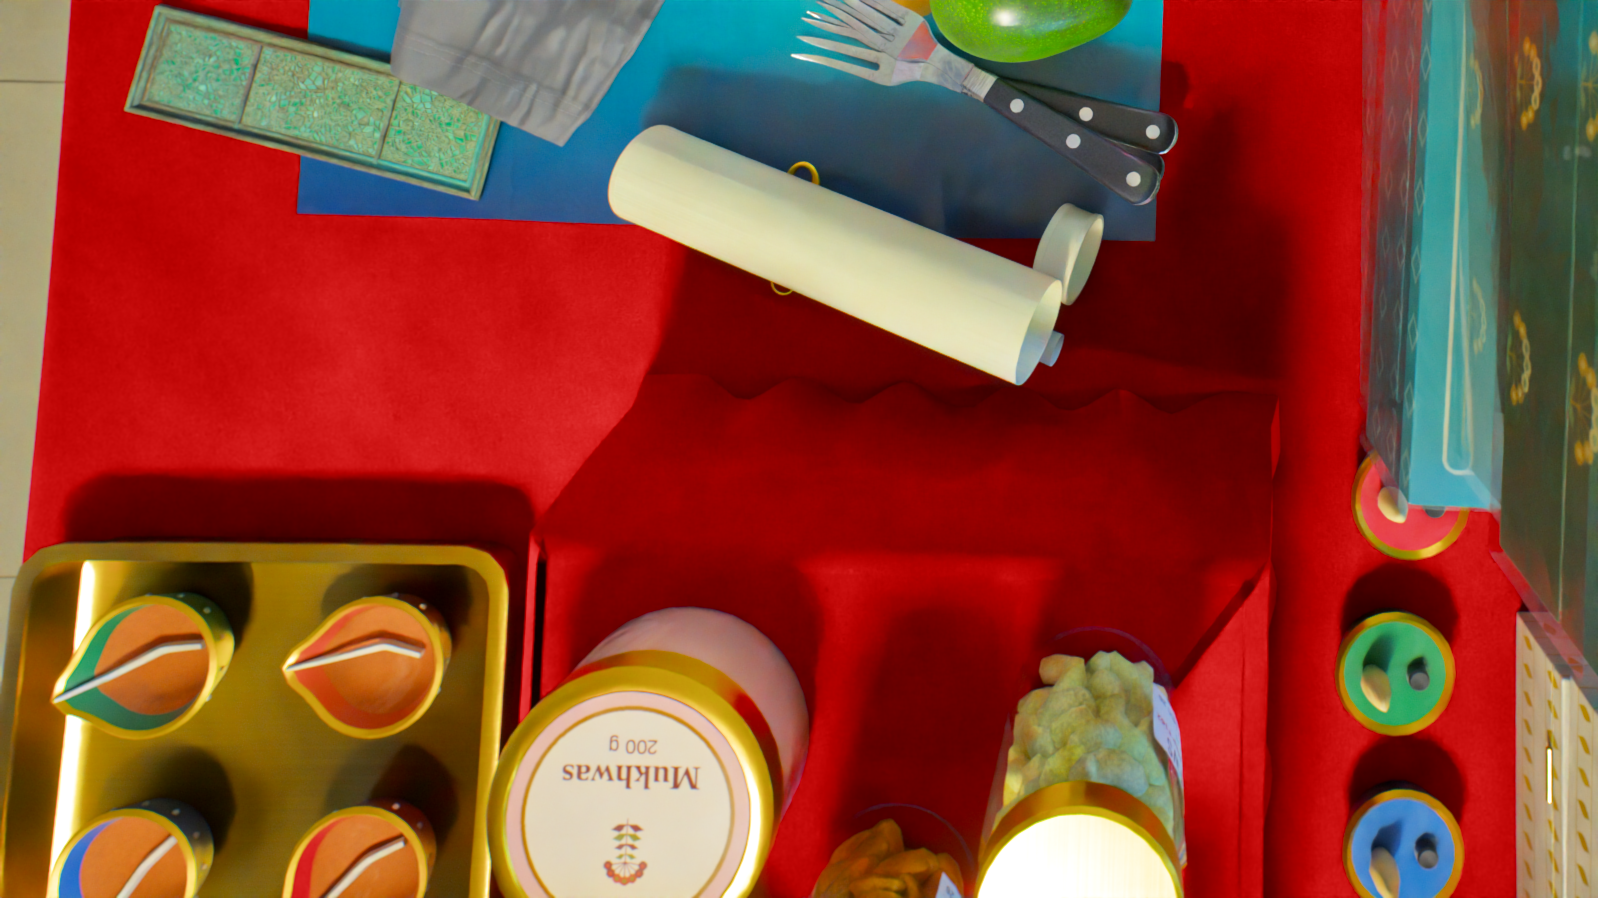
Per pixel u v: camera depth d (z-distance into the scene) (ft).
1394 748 1.748
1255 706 1.310
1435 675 1.681
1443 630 1.754
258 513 1.772
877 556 1.319
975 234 1.776
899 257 1.521
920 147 1.783
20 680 1.669
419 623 1.735
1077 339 1.775
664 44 1.793
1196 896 1.295
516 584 1.736
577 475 1.464
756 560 1.316
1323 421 1.768
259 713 1.748
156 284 1.786
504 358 1.779
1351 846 1.671
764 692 1.229
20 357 4.144
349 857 1.716
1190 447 1.635
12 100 4.180
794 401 1.708
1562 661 1.606
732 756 1.161
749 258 1.573
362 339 1.781
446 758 1.743
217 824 1.742
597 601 1.311
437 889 1.736
